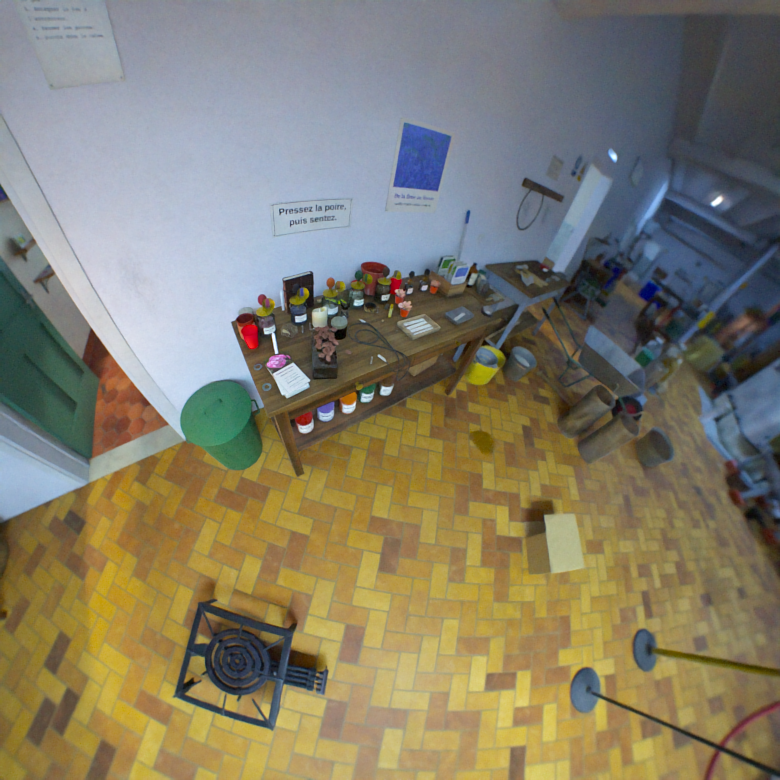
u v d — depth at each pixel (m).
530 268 2.293
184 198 0.680
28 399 0.849
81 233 0.521
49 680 0.467
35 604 0.652
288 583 1.152
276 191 0.860
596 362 2.030
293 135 0.714
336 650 0.951
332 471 1.617
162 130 0.473
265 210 0.898
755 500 1.573
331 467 1.634
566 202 2.027
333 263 1.302
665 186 4.147
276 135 0.685
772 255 0.939
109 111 0.348
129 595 0.889
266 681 0.791
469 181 1.297
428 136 0.950
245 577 1.129
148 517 1.202
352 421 1.589
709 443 2.214
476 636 1.025
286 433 1.093
